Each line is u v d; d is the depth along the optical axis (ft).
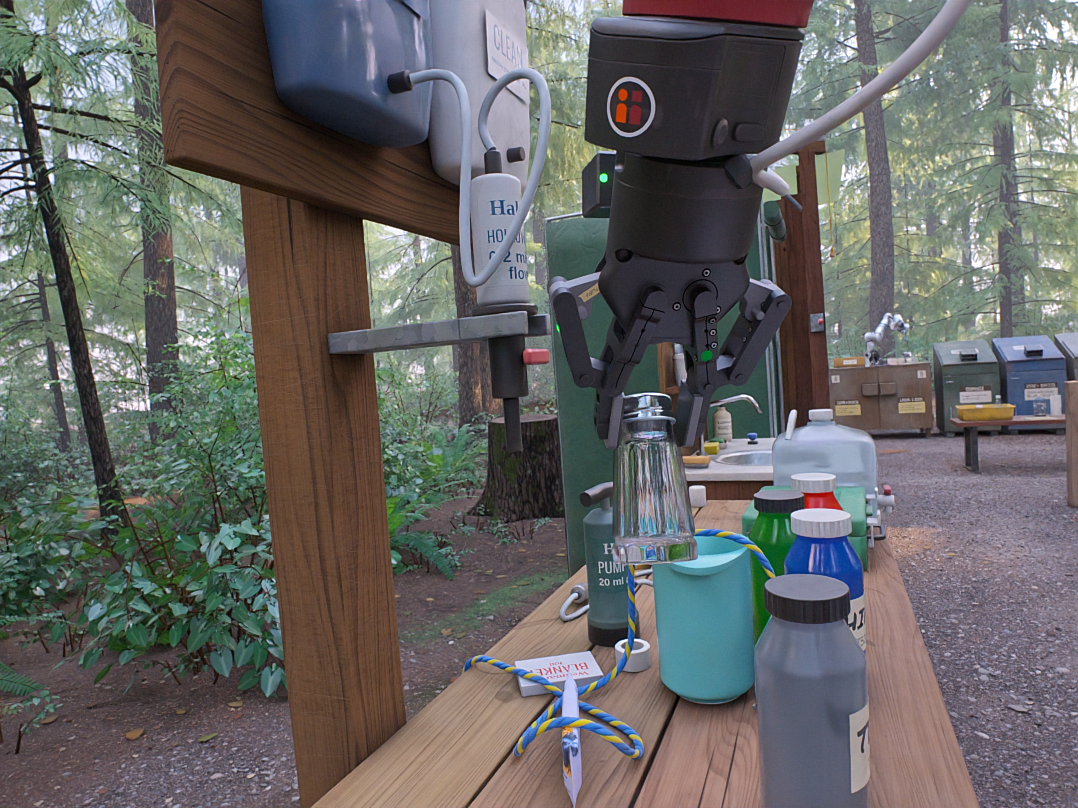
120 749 7.156
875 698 2.293
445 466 25.249
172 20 1.555
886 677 2.435
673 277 1.129
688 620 2.307
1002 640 8.225
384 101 1.946
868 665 2.542
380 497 2.343
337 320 2.179
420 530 17.091
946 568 11.105
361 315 2.295
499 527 15.751
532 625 3.240
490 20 2.536
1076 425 14.053
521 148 2.685
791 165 12.710
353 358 2.245
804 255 12.780
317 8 1.720
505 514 17.341
